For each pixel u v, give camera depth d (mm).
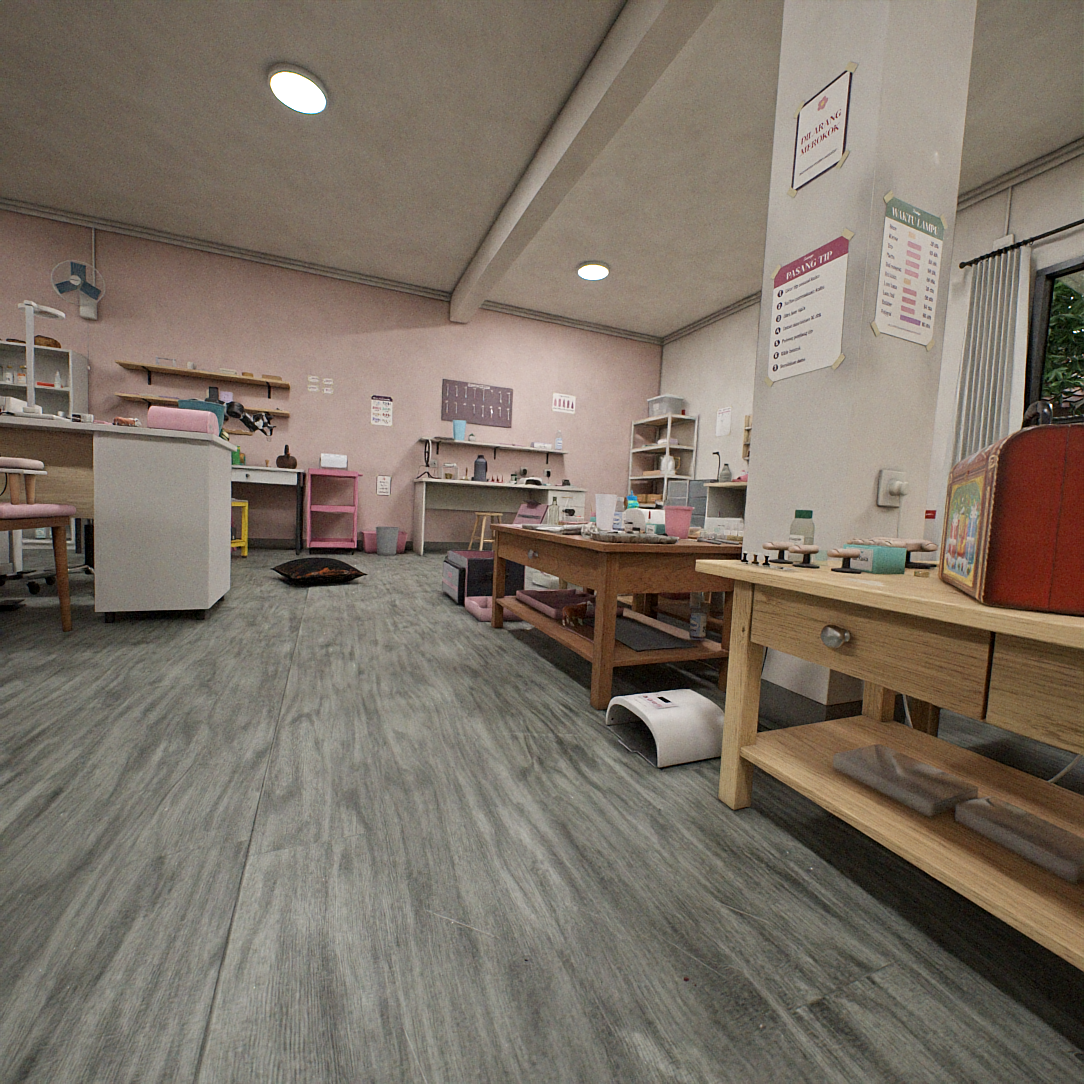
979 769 868
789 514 1289
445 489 5479
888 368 1171
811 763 859
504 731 1190
